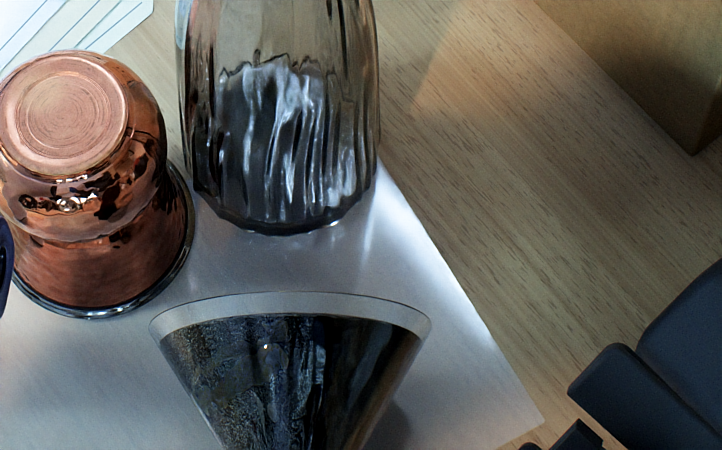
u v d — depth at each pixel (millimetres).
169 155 803
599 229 772
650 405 542
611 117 794
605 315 754
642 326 751
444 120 800
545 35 815
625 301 756
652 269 762
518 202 780
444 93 806
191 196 790
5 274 650
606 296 758
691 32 719
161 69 823
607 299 757
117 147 694
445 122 800
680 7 714
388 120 802
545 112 798
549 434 734
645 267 762
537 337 752
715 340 680
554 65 808
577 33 804
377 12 827
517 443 733
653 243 767
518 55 812
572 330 753
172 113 812
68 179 691
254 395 666
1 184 700
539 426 736
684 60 737
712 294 682
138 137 700
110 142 693
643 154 785
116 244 738
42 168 690
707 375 681
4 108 703
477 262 769
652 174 781
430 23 822
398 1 829
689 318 686
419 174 790
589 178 782
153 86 819
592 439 533
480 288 764
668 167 782
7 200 702
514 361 749
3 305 651
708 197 774
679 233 768
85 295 759
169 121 811
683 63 739
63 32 834
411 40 819
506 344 752
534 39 815
